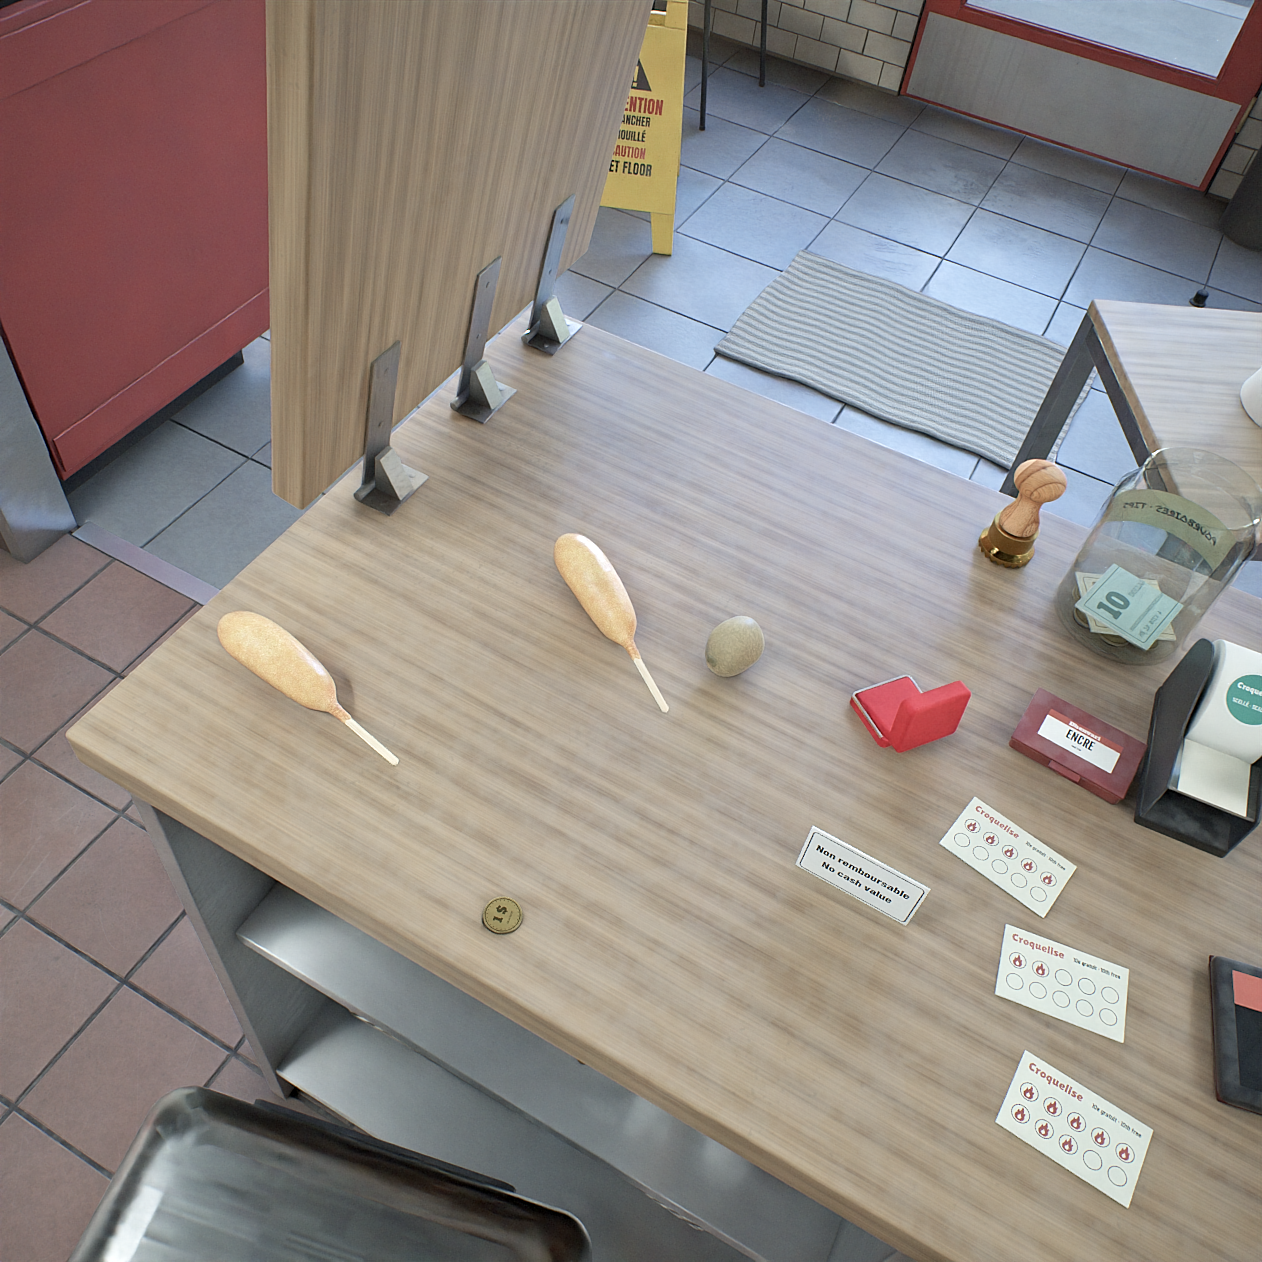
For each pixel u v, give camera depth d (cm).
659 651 90.8
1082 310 293.6
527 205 97.5
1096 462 254.1
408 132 73.2
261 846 76.7
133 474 224.5
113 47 179.4
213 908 108.4
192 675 85.2
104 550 211.0
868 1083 70.1
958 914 78.1
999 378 270.3
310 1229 87.5
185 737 81.6
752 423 110.2
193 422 235.8
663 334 270.5
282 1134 92.0
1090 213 326.6
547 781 82.0
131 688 83.9
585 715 86.1
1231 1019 73.3
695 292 283.0
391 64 67.2
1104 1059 72.4
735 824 81.1
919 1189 66.3
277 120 64.2
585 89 94.9
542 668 88.6
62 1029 155.1
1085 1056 72.4
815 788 83.7
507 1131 140.5
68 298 193.3
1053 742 86.6
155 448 229.8
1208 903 80.4
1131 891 80.5
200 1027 157.1
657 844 79.5
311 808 78.8
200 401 240.2
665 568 96.7
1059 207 327.3
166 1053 154.3
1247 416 119.1
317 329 76.8
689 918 76.1
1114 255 312.9
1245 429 117.6
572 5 84.1
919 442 253.1
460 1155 138.2
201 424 235.7
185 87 196.4
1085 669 93.6
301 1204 88.5
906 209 318.8
